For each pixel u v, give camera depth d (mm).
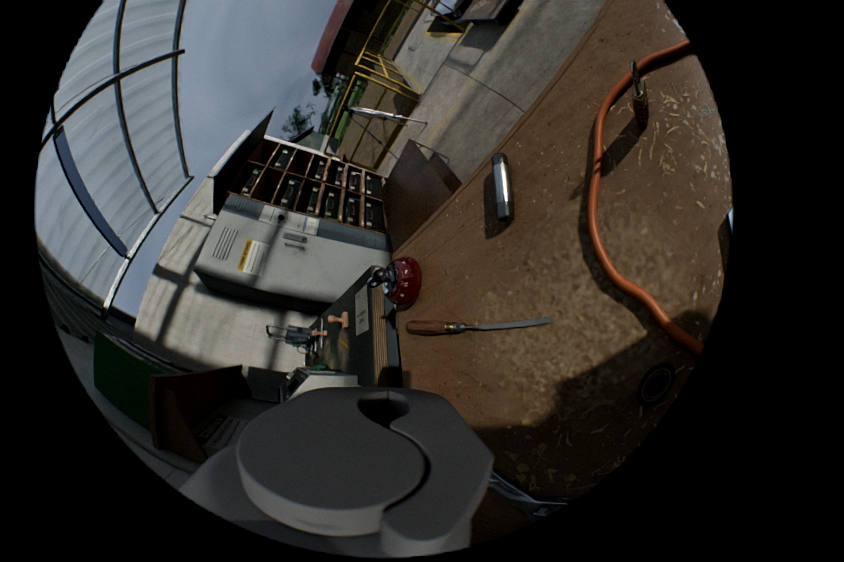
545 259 148
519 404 106
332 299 1532
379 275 309
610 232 96
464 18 1720
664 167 51
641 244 68
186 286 1281
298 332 946
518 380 122
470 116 1656
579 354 86
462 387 171
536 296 144
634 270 69
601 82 101
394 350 500
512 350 143
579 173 130
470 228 251
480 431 119
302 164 2775
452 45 2260
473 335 192
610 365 57
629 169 83
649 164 65
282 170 2198
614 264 87
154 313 928
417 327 253
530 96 1055
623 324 63
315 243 1791
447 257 276
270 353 1364
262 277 1361
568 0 583
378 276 308
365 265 1893
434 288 280
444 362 211
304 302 1495
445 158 1888
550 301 130
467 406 151
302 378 458
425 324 243
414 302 312
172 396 160
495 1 1185
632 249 75
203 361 986
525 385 113
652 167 62
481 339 180
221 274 1194
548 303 131
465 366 182
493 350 161
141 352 227
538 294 143
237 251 1372
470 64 1788
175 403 153
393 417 69
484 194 242
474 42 1772
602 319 81
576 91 131
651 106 54
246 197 1750
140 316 805
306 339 982
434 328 227
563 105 148
